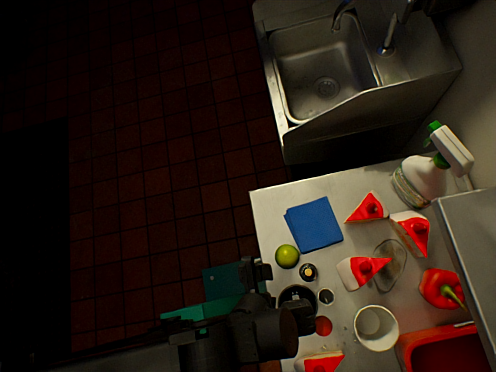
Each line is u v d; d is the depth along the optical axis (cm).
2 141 216.7
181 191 184.4
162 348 39.2
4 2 233.7
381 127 88.7
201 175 185.1
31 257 187.3
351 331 72.3
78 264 182.3
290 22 100.6
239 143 186.8
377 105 76.1
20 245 190.7
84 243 185.3
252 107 192.1
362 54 96.8
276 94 94.2
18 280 184.5
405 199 76.5
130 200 188.2
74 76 222.3
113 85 214.4
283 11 100.9
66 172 200.5
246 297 54.0
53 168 203.6
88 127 208.1
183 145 192.6
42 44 236.2
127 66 217.0
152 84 209.2
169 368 38.5
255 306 51.7
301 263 78.2
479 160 69.0
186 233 176.8
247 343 42.6
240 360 42.5
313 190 82.8
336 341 72.2
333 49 109.6
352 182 81.7
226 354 39.9
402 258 74.7
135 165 194.3
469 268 34.9
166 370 38.4
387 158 127.9
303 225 79.5
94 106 212.1
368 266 66.3
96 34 230.0
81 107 213.7
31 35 240.8
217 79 201.9
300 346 73.1
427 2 57.6
